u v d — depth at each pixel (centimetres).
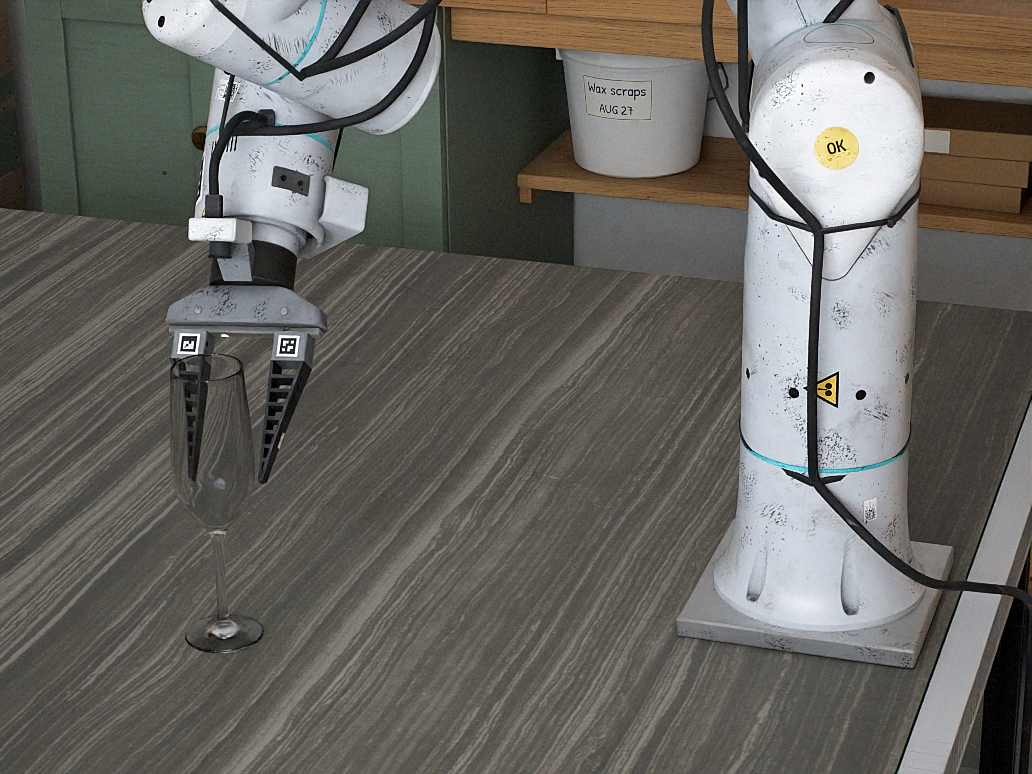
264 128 187.3
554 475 214.1
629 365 236.1
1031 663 192.8
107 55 334.5
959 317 246.1
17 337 244.7
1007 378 232.0
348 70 182.4
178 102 333.5
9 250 267.6
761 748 173.1
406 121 187.8
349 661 185.1
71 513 208.6
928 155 333.2
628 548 201.3
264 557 200.7
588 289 254.5
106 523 206.7
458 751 173.3
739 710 177.8
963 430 221.5
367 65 183.0
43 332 245.8
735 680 181.7
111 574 198.4
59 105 339.0
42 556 201.4
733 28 300.3
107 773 171.3
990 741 261.6
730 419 224.3
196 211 189.9
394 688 181.3
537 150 357.8
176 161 337.0
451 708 178.6
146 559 200.7
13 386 233.5
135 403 229.5
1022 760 196.2
